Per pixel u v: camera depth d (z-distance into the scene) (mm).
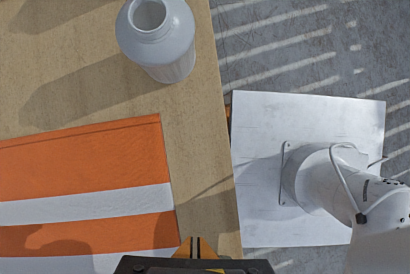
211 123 474
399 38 1222
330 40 1229
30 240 494
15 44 457
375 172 526
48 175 479
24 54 460
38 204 485
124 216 487
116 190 482
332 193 359
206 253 195
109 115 472
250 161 523
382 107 511
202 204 489
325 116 514
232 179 484
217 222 492
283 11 1216
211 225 493
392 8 1205
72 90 467
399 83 1248
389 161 1292
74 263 498
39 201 485
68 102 470
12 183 481
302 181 450
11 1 448
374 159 523
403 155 1288
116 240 492
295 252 1342
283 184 519
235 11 1217
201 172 483
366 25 1218
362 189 298
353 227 298
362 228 278
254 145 520
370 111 512
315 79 1250
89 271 500
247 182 527
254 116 514
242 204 532
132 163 476
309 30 1224
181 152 479
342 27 1221
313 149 461
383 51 1231
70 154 475
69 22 454
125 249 494
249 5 1214
